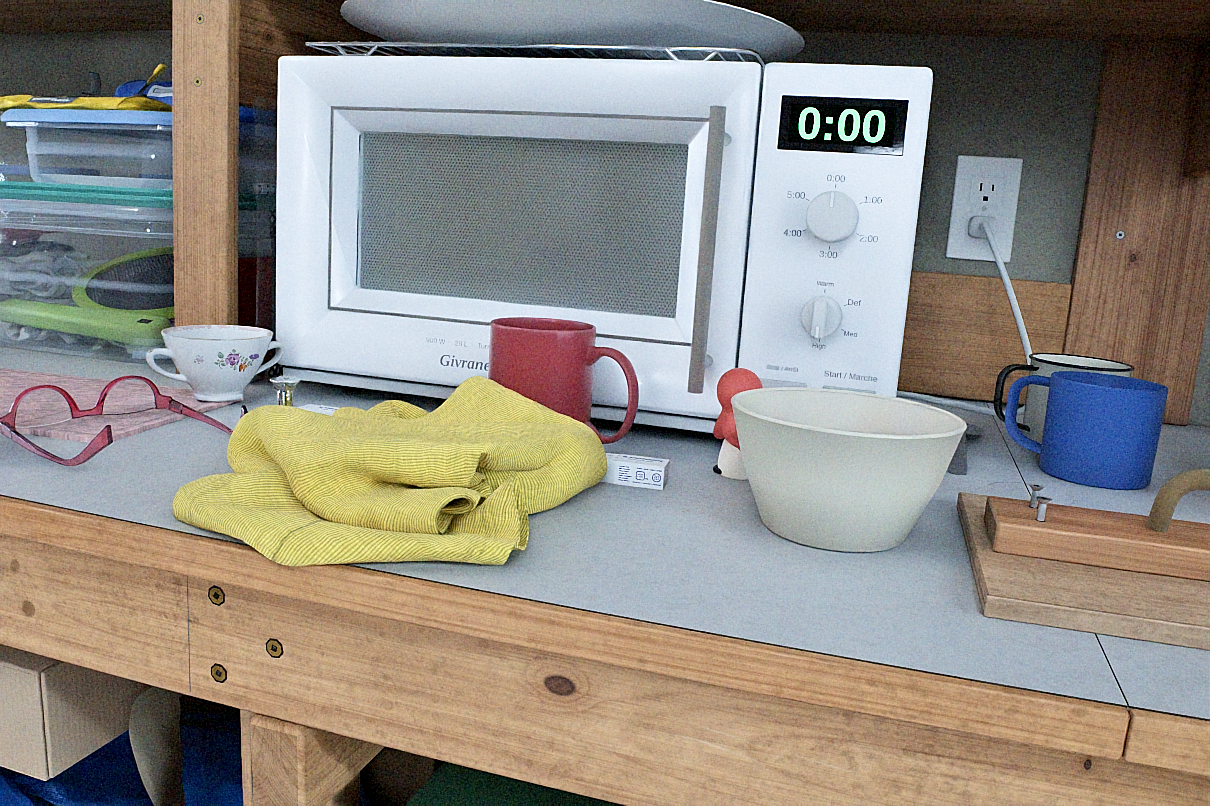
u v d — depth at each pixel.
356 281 0.845
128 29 1.323
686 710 0.463
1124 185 1.005
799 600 0.479
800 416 0.643
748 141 0.723
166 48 1.349
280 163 0.843
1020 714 0.392
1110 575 0.506
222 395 0.816
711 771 0.465
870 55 1.078
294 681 0.531
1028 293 1.051
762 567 0.522
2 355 0.987
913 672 0.407
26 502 0.542
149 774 0.736
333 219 0.837
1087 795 0.413
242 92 0.911
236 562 0.498
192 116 0.873
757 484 0.569
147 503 0.557
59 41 1.403
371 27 0.888
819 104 0.702
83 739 0.698
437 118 0.793
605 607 0.455
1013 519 0.536
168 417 0.751
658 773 0.474
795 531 0.558
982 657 0.425
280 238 0.856
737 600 0.474
